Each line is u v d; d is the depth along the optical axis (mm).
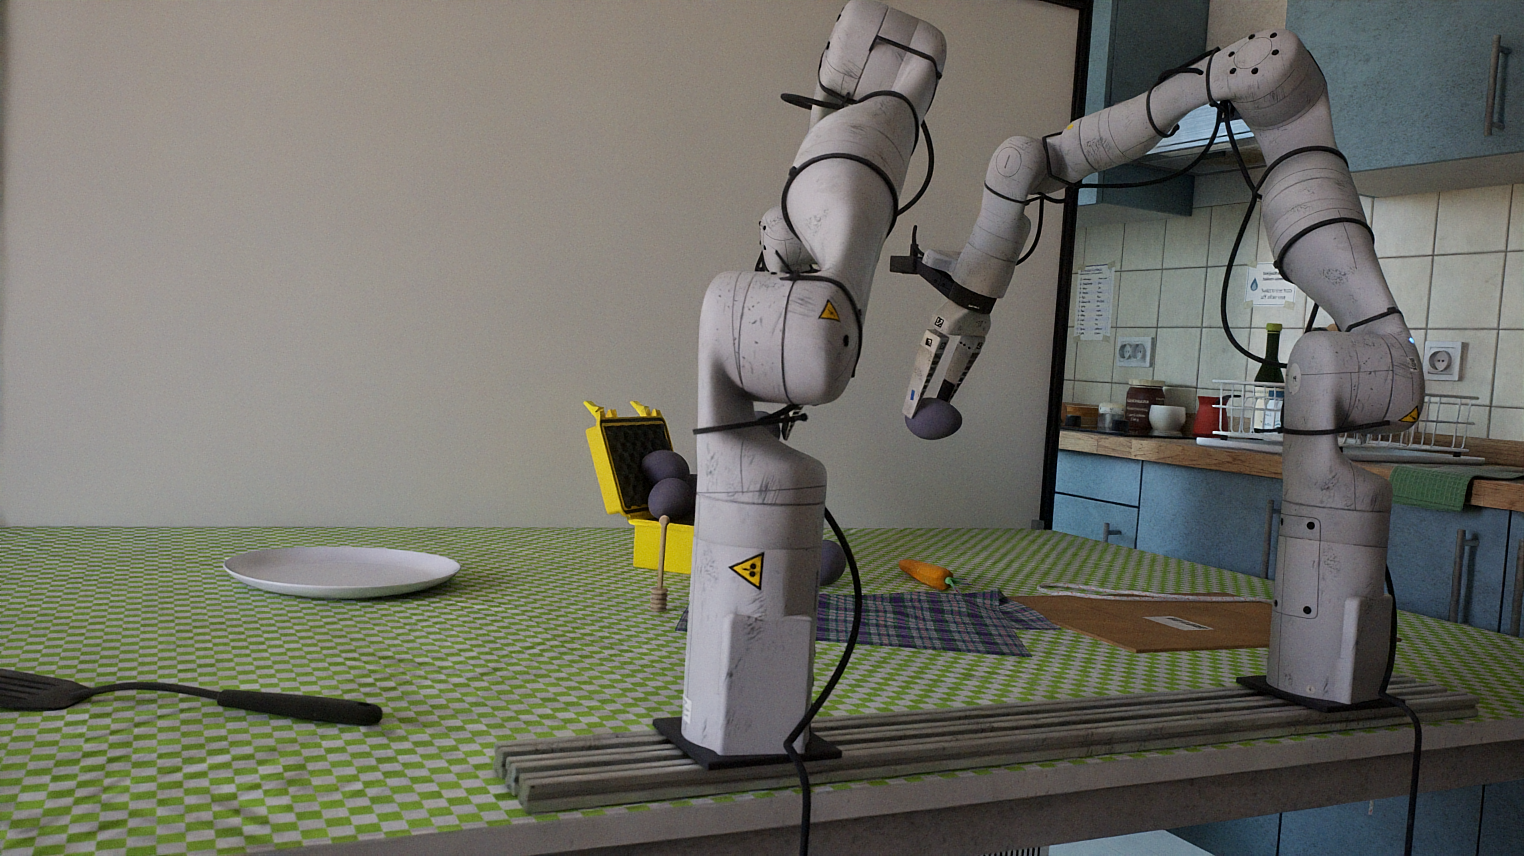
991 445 2426
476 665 1132
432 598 1415
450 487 1968
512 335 1993
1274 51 1329
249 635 1187
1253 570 2238
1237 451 2238
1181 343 3181
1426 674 1365
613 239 2056
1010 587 1756
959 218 2354
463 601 1410
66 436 1728
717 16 2108
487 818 767
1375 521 1101
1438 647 1525
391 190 1895
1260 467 2184
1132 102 1464
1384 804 1991
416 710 982
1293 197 1235
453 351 1954
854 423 2286
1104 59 3011
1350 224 1198
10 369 1692
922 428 1699
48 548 1563
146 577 1425
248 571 1456
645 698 1060
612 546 1887
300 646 1158
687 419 2138
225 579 1444
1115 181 3039
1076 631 1468
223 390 1812
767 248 1427
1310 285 1220
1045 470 2480
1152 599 1694
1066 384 3566
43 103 1686
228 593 1368
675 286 2110
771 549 838
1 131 1667
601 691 1073
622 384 2082
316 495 1880
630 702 1045
